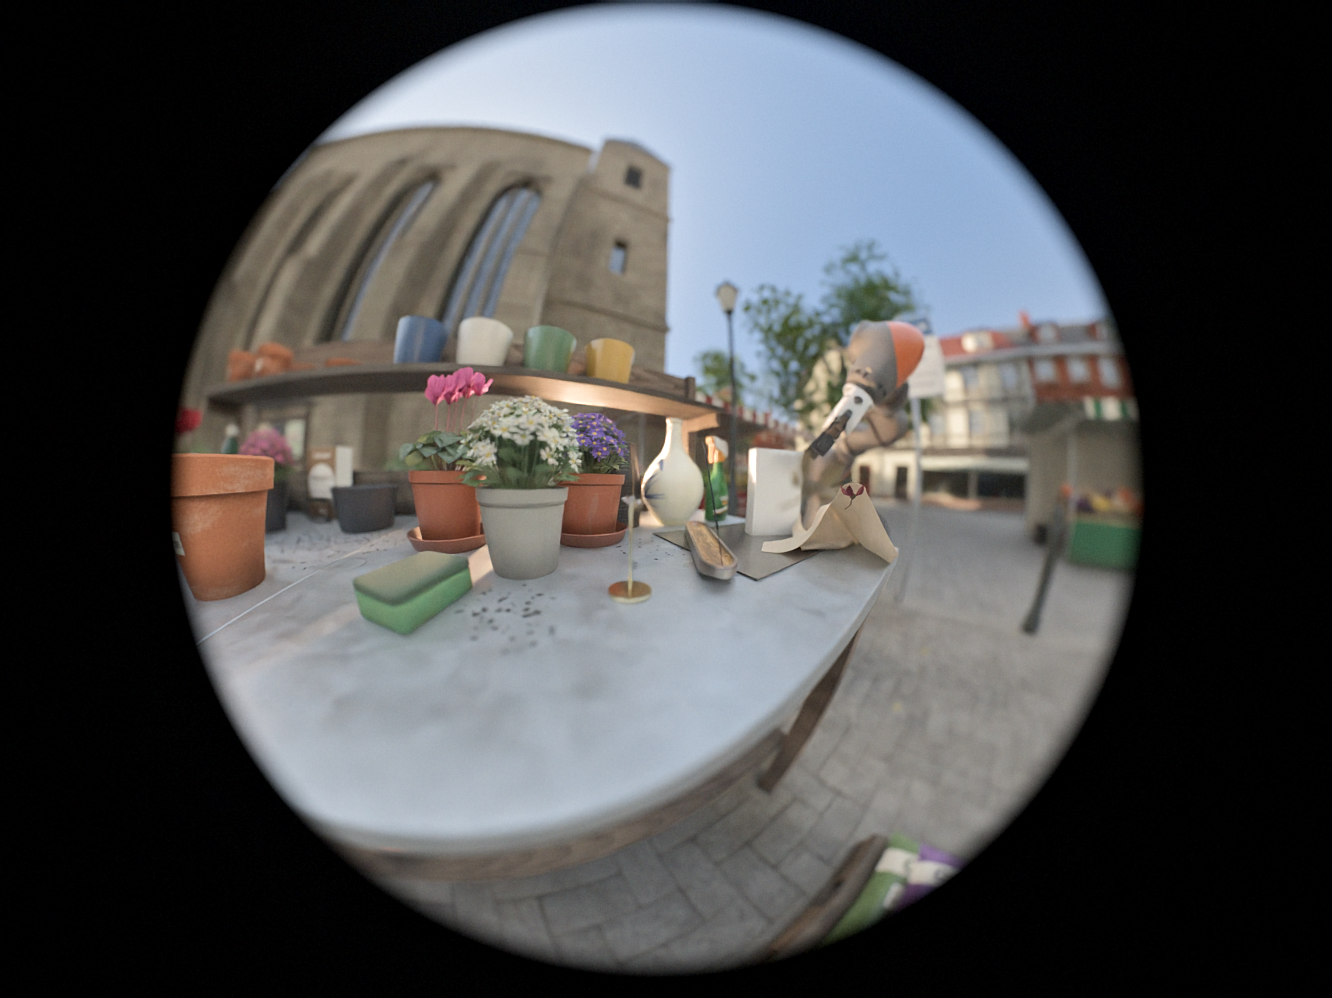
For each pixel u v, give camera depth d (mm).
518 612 160
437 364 323
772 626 156
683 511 535
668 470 525
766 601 197
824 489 924
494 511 202
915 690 517
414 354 307
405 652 80
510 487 235
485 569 228
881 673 710
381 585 96
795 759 327
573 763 55
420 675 71
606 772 53
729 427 7061
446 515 254
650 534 462
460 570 165
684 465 535
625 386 533
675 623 168
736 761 357
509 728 63
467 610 145
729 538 427
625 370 558
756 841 196
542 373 437
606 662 121
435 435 236
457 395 299
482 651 108
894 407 428
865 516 267
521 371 415
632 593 207
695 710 87
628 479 499
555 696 89
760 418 3904
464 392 300
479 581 198
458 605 148
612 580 244
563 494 250
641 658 127
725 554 288
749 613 179
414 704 53
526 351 451
